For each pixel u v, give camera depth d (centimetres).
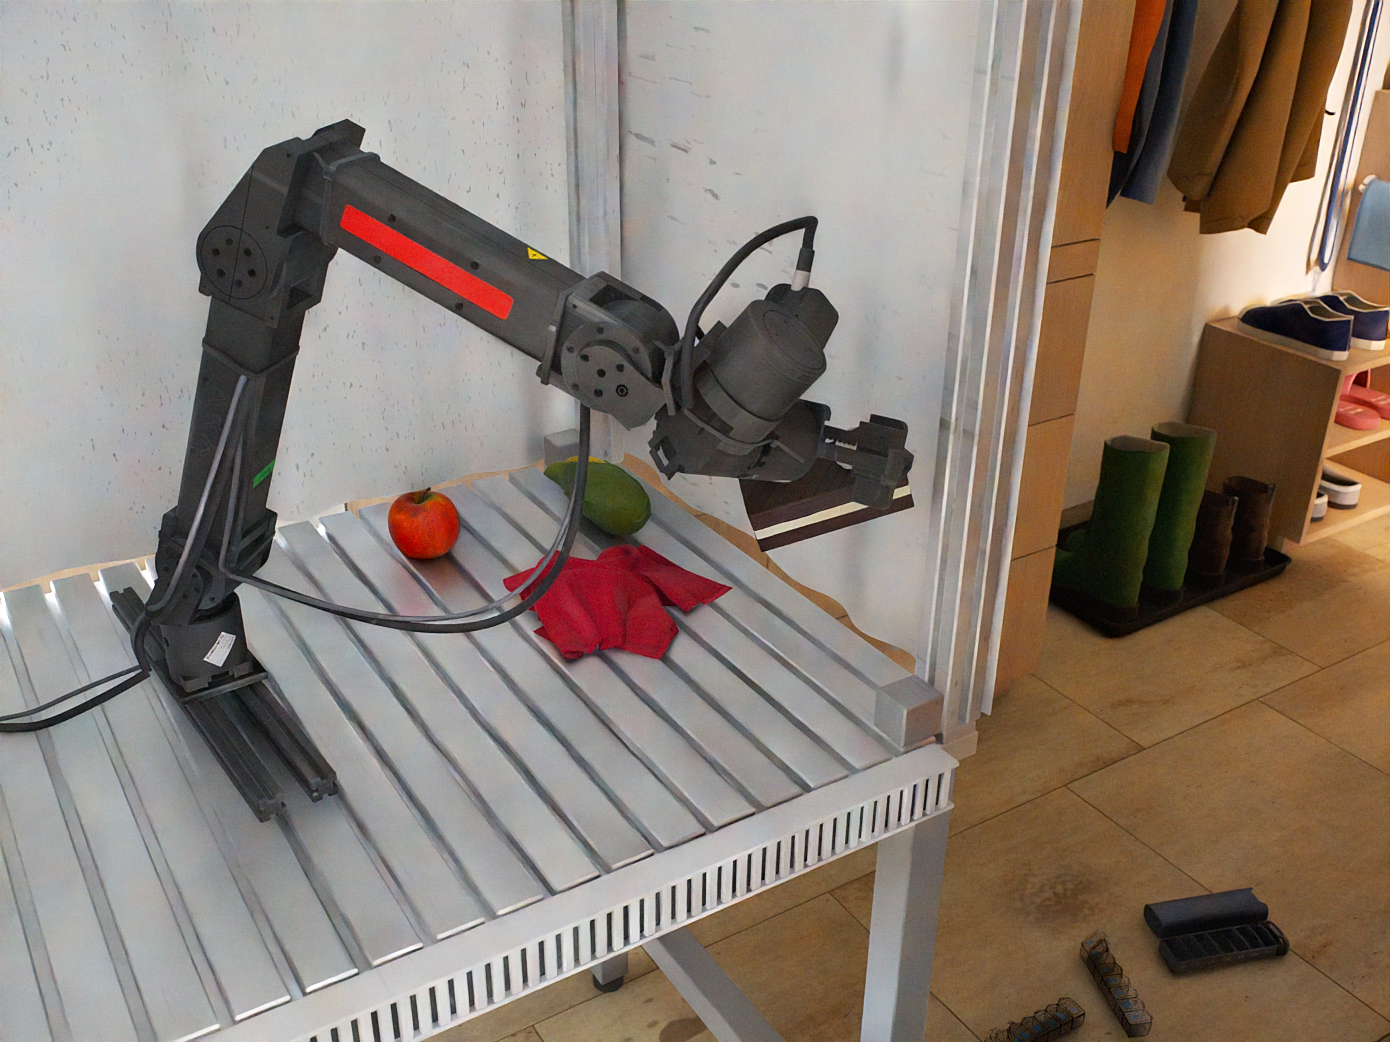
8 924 88.1
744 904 200.8
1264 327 291.4
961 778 227.9
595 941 91.5
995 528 101.1
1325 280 320.1
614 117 135.8
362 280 133.8
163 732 106.8
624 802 99.9
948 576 102.4
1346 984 187.9
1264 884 205.6
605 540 136.1
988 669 108.4
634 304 87.3
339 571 130.0
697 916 95.5
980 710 109.0
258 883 91.7
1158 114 236.4
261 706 106.5
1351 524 303.1
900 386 109.4
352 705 110.4
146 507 130.8
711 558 133.2
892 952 119.3
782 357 81.4
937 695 106.0
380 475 143.1
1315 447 285.9
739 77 119.3
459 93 132.0
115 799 99.5
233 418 95.7
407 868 93.2
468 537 136.4
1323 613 277.0
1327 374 279.6
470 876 92.8
